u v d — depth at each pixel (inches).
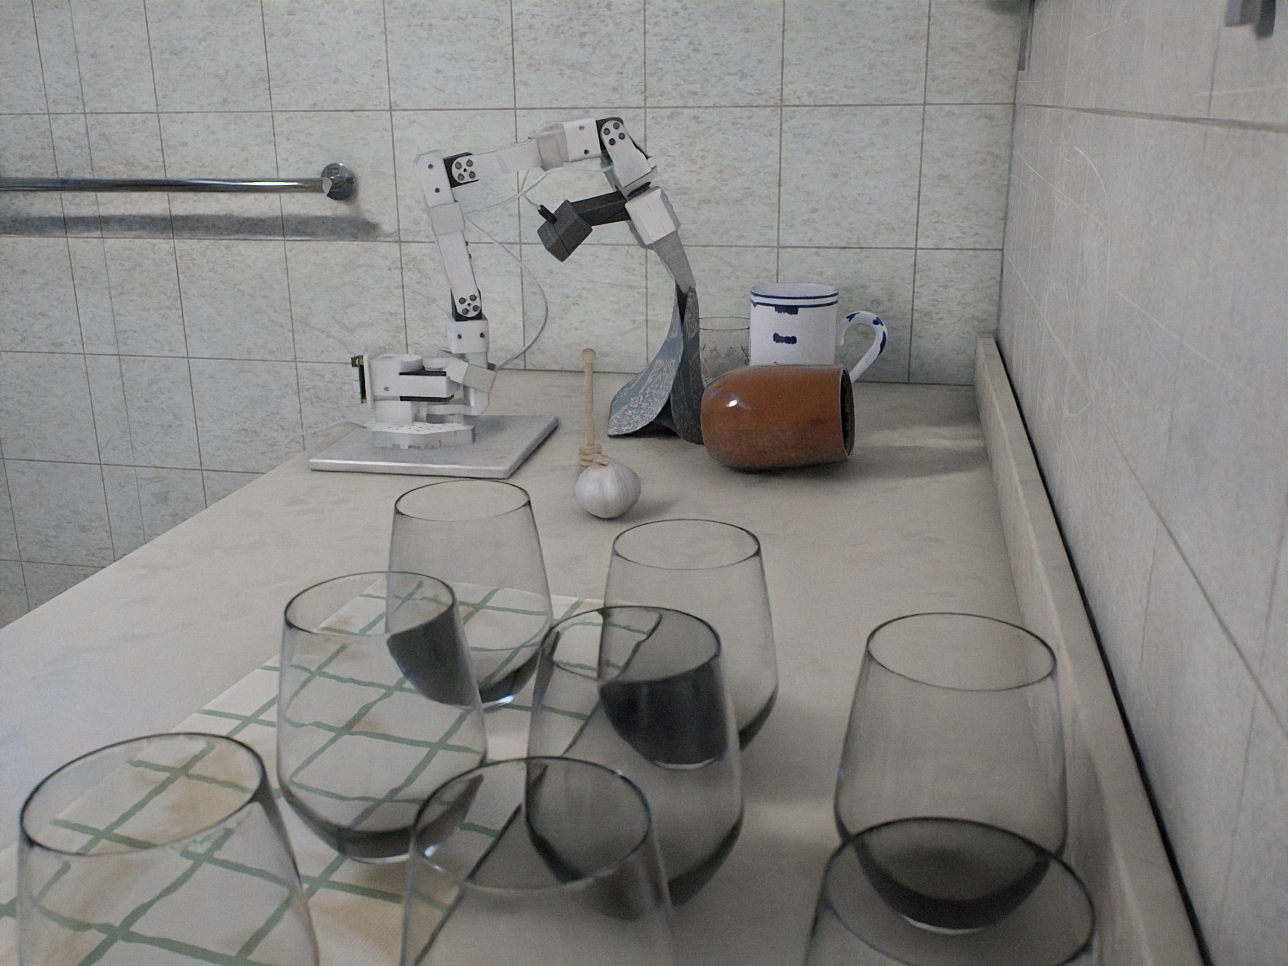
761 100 52.18
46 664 28.13
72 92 58.82
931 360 53.89
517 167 41.99
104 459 64.61
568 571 33.27
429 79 54.95
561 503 38.85
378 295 58.55
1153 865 16.41
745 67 51.92
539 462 43.25
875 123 51.47
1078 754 20.21
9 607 68.88
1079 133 30.58
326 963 18.11
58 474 65.51
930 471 41.67
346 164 56.96
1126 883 16.09
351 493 40.10
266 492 40.31
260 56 56.30
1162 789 17.96
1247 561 14.34
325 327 59.64
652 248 45.26
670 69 52.60
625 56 52.84
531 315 57.21
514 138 54.92
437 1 53.85
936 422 47.86
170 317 61.28
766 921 19.07
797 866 20.42
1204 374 16.83
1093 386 26.26
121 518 65.49
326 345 59.91
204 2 56.11
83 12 57.50
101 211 60.36
